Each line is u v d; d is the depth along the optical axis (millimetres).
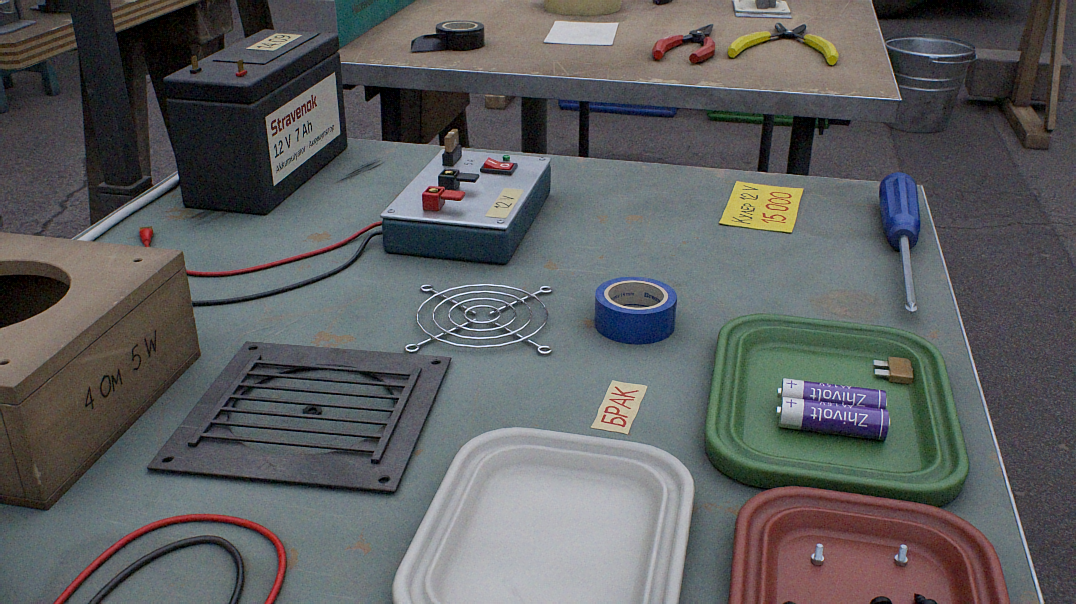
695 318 582
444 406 501
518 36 1062
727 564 402
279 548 405
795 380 493
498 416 493
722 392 498
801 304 598
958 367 536
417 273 632
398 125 1096
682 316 584
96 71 706
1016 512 432
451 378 523
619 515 425
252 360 527
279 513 428
